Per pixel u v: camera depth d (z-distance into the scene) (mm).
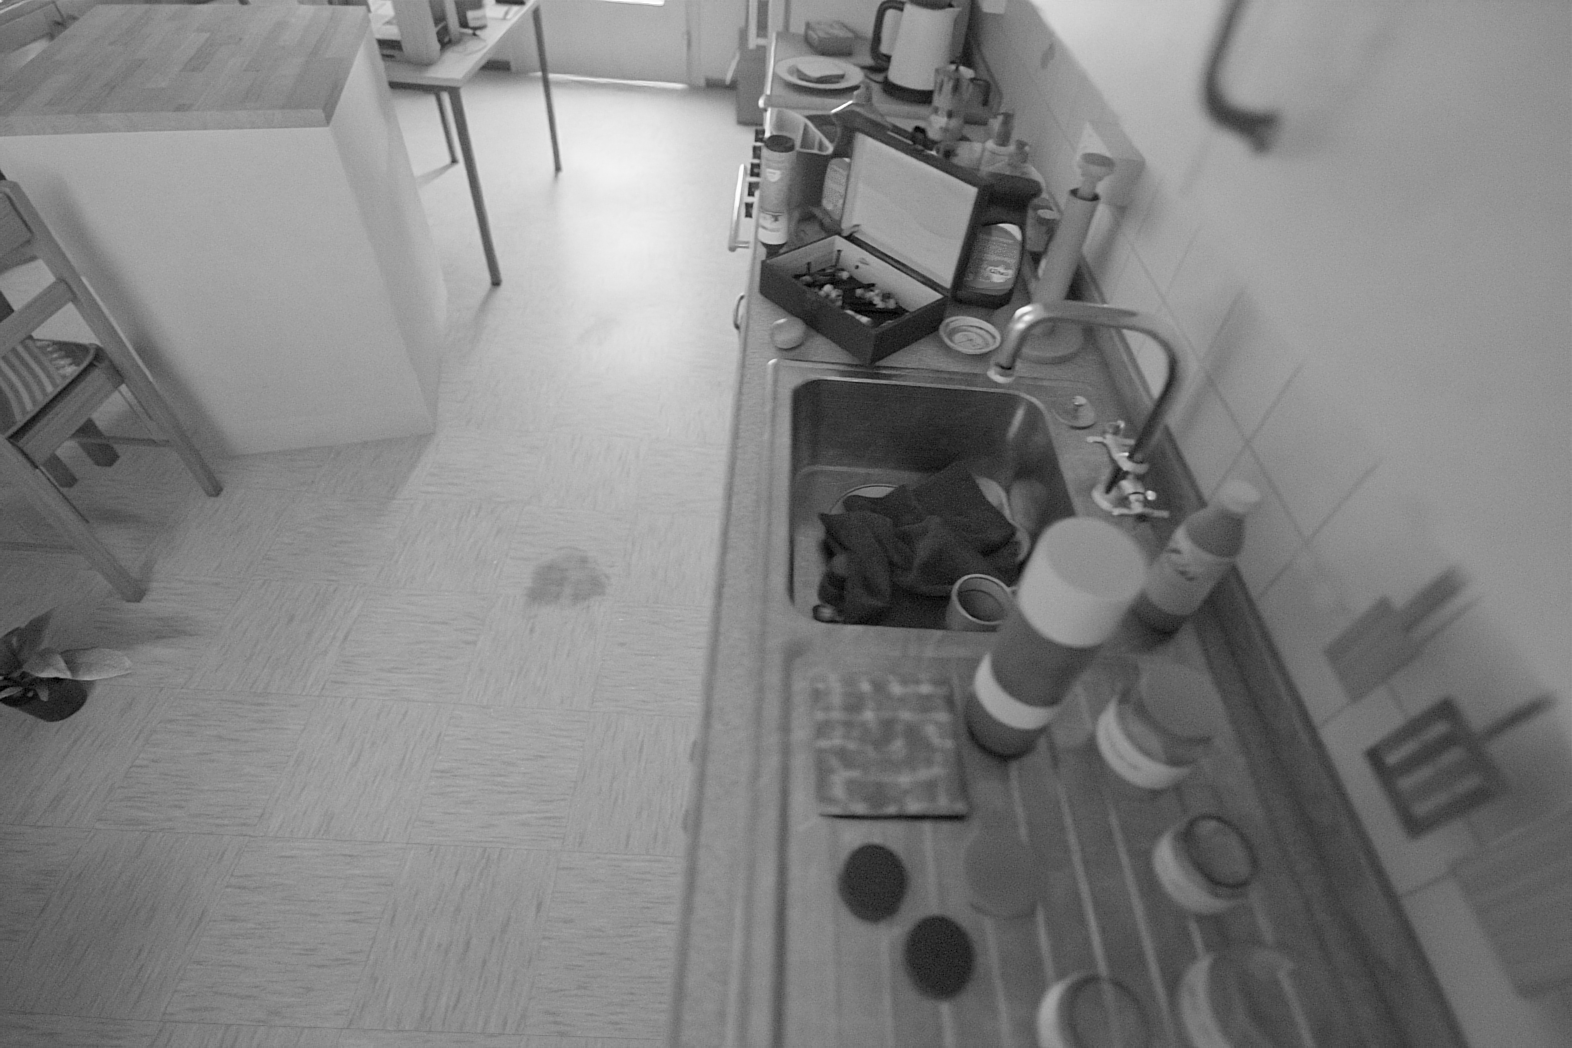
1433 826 543
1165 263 1072
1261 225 348
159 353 1879
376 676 1712
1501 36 234
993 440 1202
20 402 1545
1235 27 313
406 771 1571
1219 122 341
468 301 2747
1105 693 801
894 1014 586
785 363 1141
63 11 2651
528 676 1742
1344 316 293
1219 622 868
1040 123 1630
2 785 1488
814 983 599
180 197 1645
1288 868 680
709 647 799
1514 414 224
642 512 2113
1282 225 333
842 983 600
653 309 2796
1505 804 543
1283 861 684
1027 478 1149
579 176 3502
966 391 1141
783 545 899
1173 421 1027
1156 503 1000
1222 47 319
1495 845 491
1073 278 1359
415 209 2396
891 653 815
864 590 1022
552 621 1849
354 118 1831
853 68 2055
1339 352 295
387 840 1475
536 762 1606
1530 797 526
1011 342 807
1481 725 565
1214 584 794
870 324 1200
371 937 1361
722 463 2269
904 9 1884
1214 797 726
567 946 1376
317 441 2179
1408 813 563
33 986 1270
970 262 1244
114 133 1532
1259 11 358
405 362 2072
